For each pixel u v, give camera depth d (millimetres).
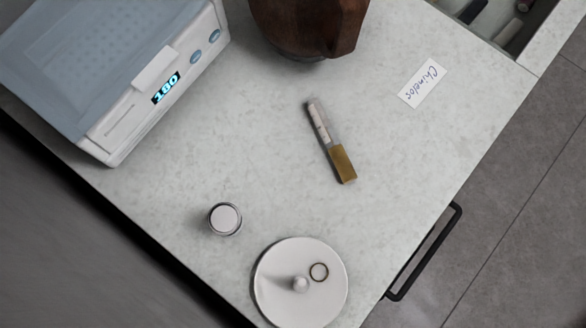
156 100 514
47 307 203
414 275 614
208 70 578
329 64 581
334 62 581
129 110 482
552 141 1355
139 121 514
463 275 1262
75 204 499
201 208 537
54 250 288
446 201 540
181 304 438
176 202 538
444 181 546
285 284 513
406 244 528
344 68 580
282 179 545
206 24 500
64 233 347
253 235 530
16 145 563
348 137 558
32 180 440
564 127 1365
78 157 551
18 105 566
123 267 394
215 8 498
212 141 556
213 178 545
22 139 657
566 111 1377
